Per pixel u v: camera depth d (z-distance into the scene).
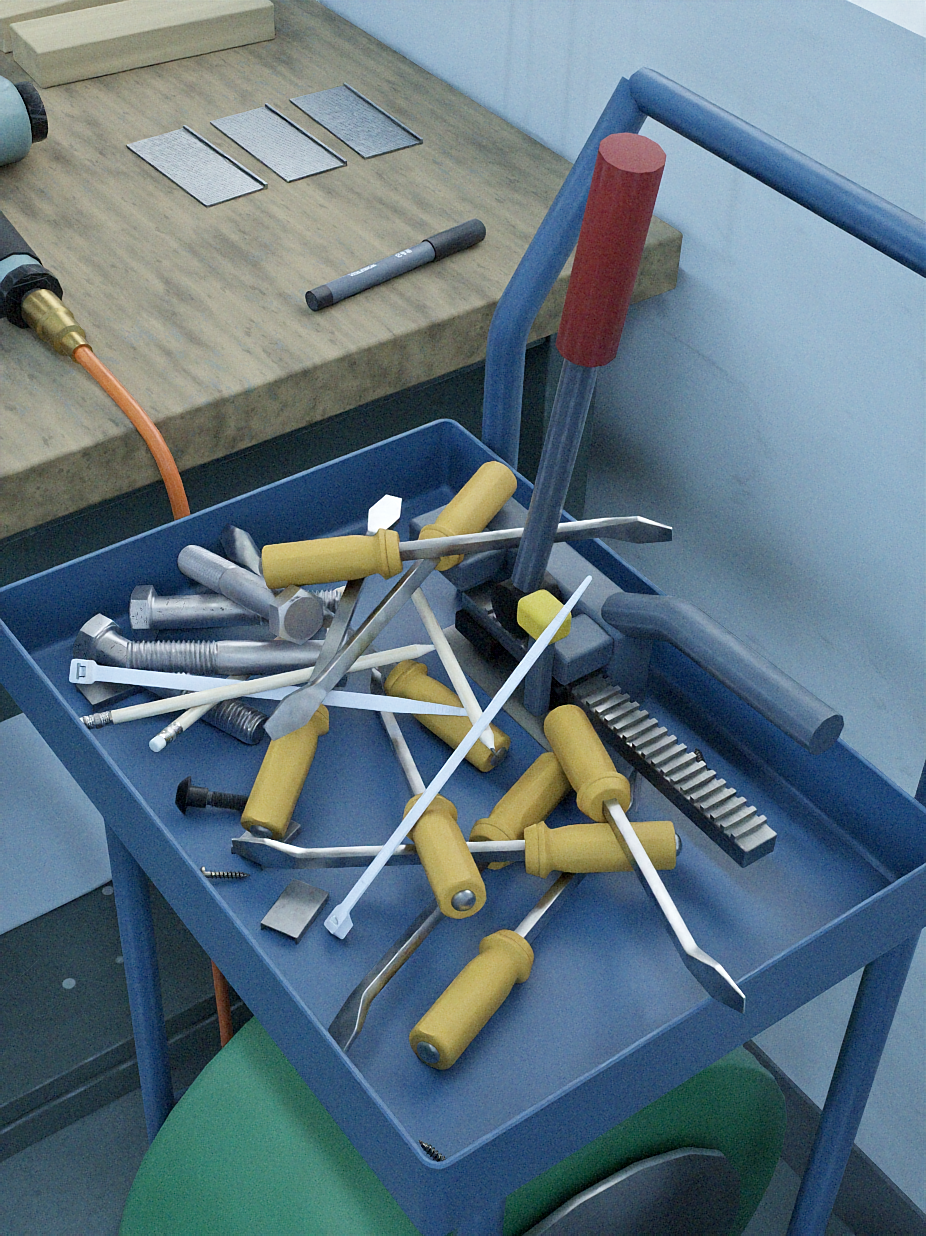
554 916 0.829
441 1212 0.693
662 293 1.313
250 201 1.248
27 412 1.048
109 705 0.923
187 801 0.862
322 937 0.815
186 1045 1.524
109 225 1.216
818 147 1.130
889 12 1.055
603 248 0.733
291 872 0.843
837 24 1.079
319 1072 0.736
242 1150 1.037
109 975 1.526
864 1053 0.948
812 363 1.208
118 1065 1.488
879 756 1.305
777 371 1.240
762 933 0.825
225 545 0.967
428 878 0.795
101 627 0.926
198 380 1.079
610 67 1.267
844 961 0.796
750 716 0.903
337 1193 0.997
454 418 1.352
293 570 0.893
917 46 1.036
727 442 1.315
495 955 0.781
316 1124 1.020
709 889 0.844
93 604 0.956
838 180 0.851
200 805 0.863
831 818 0.877
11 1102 1.431
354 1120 0.721
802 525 1.280
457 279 1.178
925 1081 1.407
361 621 0.980
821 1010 1.491
